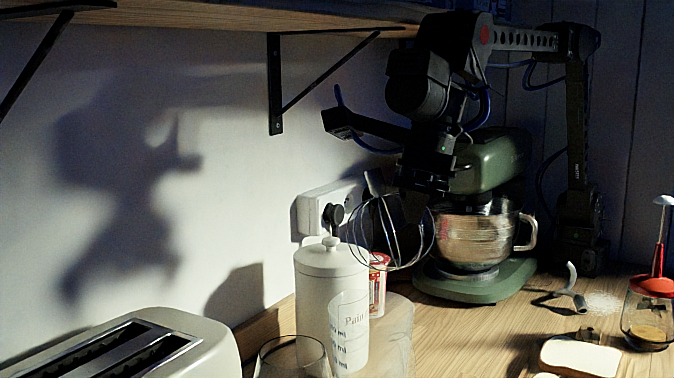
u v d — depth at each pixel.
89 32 0.621
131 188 0.694
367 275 0.859
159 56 0.708
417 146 0.682
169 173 0.744
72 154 0.620
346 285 0.824
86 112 0.629
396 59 0.640
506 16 1.341
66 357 0.556
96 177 0.649
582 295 1.131
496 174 1.075
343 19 0.613
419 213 0.654
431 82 0.628
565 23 0.950
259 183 0.908
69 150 0.616
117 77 0.659
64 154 0.612
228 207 0.851
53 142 0.599
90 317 0.662
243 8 0.463
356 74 1.134
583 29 0.958
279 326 0.964
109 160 0.662
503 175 1.115
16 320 0.584
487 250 1.071
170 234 0.757
